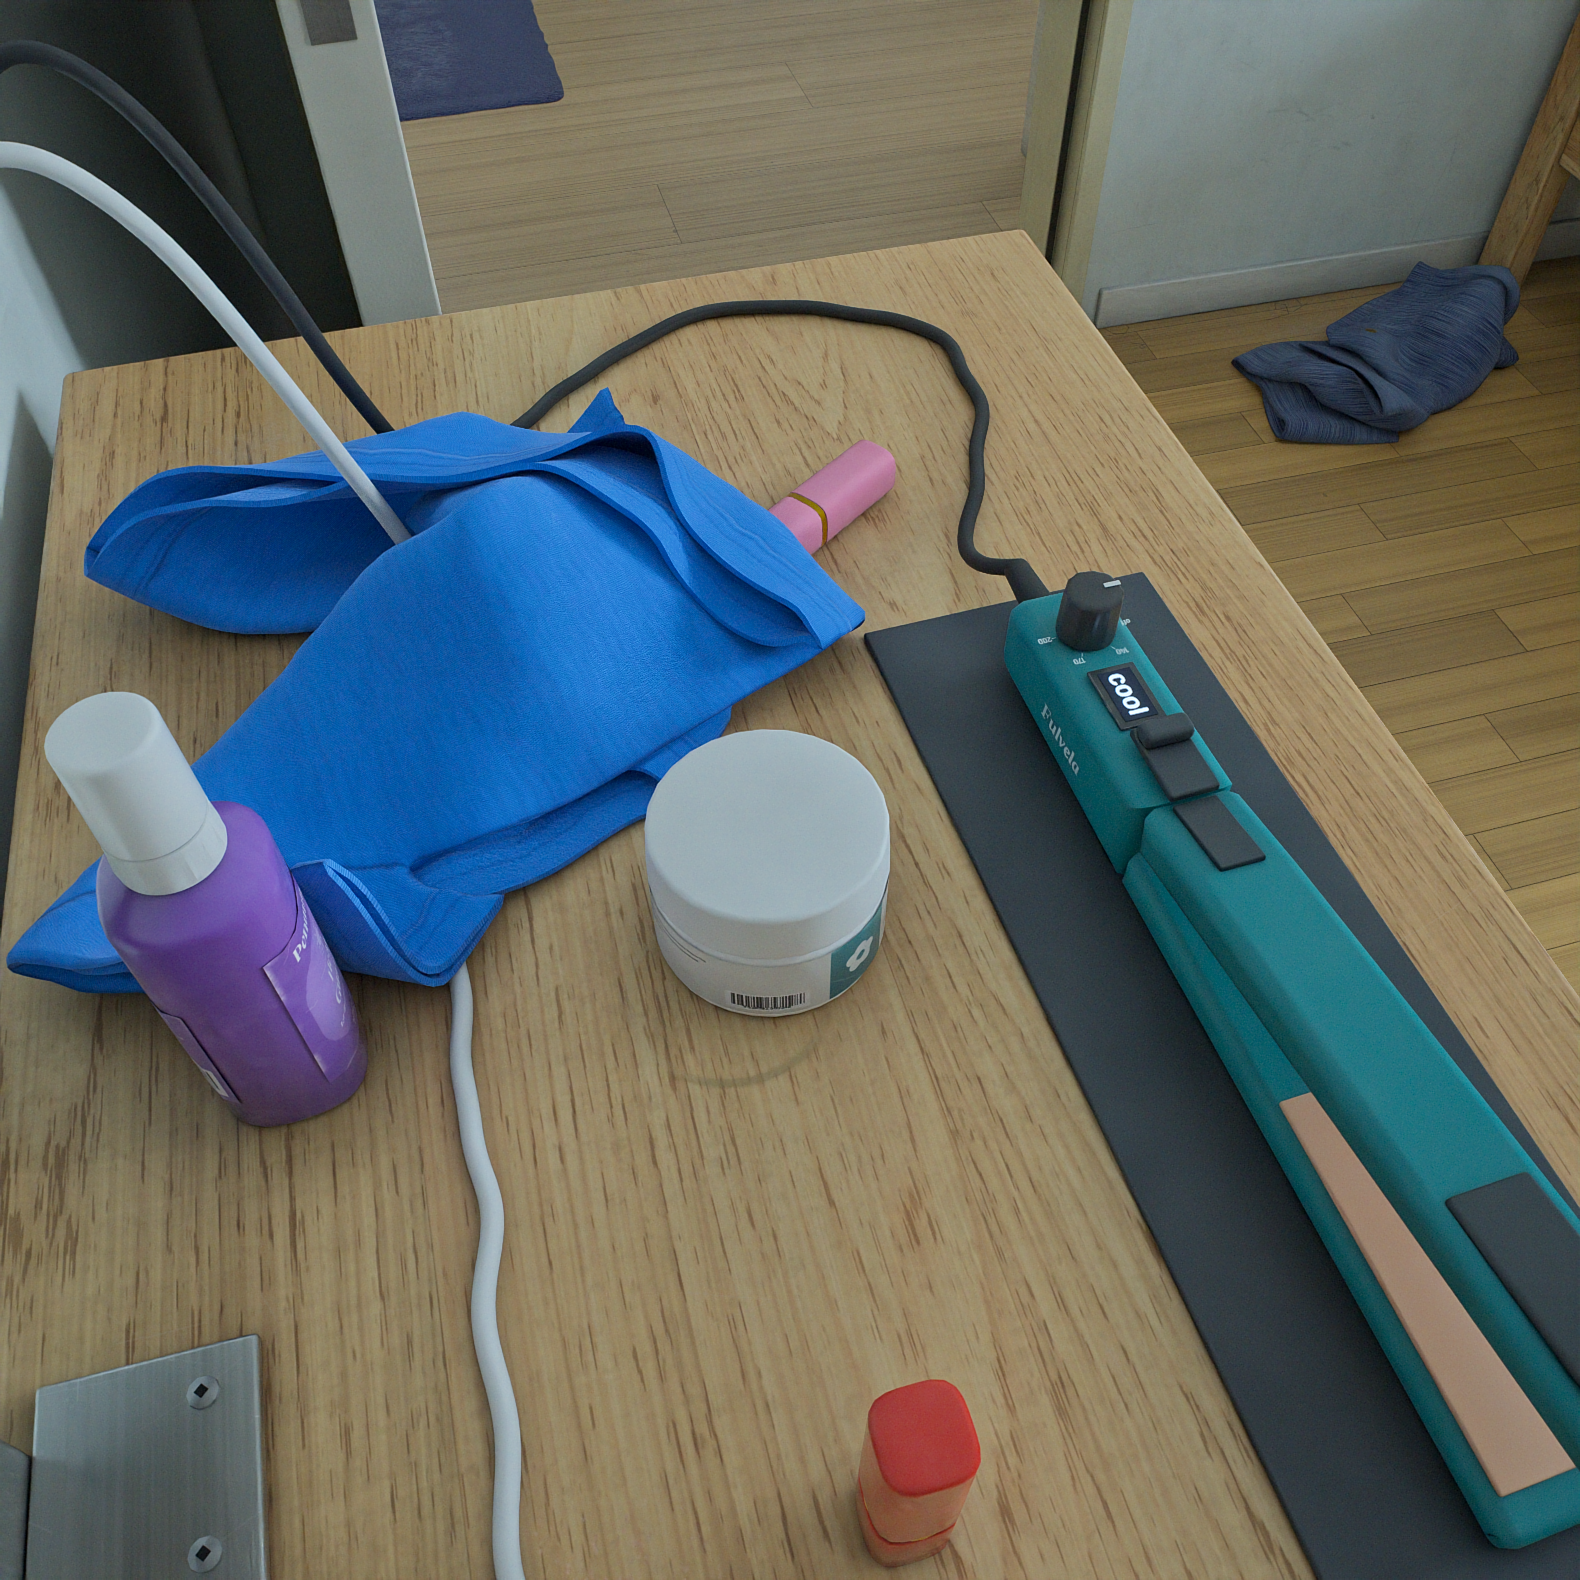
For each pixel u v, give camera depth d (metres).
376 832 0.422
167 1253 0.350
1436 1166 0.305
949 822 0.438
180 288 0.997
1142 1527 0.310
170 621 0.496
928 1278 0.347
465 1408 0.327
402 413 0.574
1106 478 0.547
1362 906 0.414
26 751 0.457
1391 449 1.766
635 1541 0.309
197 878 0.301
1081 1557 0.307
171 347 0.925
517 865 0.421
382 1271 0.348
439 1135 0.371
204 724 0.465
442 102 2.374
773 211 2.142
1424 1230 0.299
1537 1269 0.284
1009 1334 0.338
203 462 0.554
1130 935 0.408
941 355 0.600
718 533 0.466
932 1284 0.346
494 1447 0.321
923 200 2.164
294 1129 0.372
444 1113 0.375
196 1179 0.363
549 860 0.423
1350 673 1.514
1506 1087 0.380
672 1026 0.392
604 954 0.407
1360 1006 0.338
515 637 0.425
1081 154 1.734
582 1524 0.311
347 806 0.428
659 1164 0.366
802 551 0.476
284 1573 0.304
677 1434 0.323
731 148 2.273
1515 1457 0.305
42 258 0.671
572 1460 0.320
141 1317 0.340
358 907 0.363
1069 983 0.397
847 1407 0.327
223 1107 0.376
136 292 0.856
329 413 0.575
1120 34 1.616
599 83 2.427
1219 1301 0.340
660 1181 0.363
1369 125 1.811
